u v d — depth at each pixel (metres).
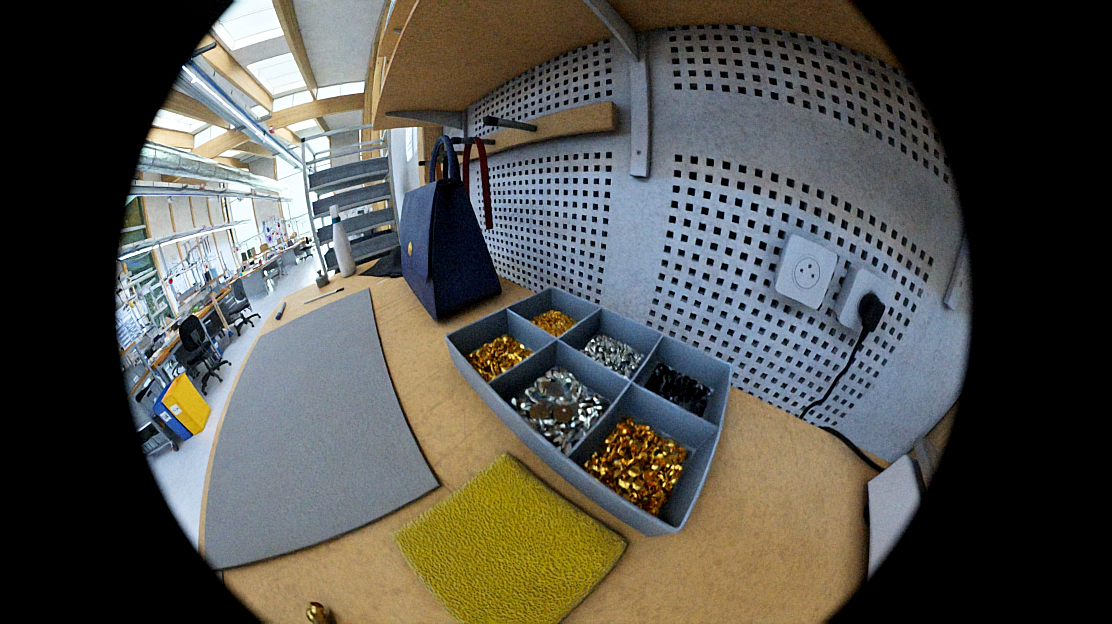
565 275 0.507
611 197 0.353
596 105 0.261
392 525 0.078
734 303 0.256
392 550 0.059
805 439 0.091
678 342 0.211
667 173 0.266
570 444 0.150
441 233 0.280
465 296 0.331
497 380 0.176
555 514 0.098
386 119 0.423
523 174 0.482
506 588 0.050
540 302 0.324
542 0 0.105
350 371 0.205
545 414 0.174
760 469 0.095
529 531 0.088
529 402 0.187
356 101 4.101
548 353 0.220
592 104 0.265
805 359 0.169
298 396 0.145
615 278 0.412
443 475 0.128
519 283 0.667
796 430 0.107
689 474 0.110
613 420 0.176
